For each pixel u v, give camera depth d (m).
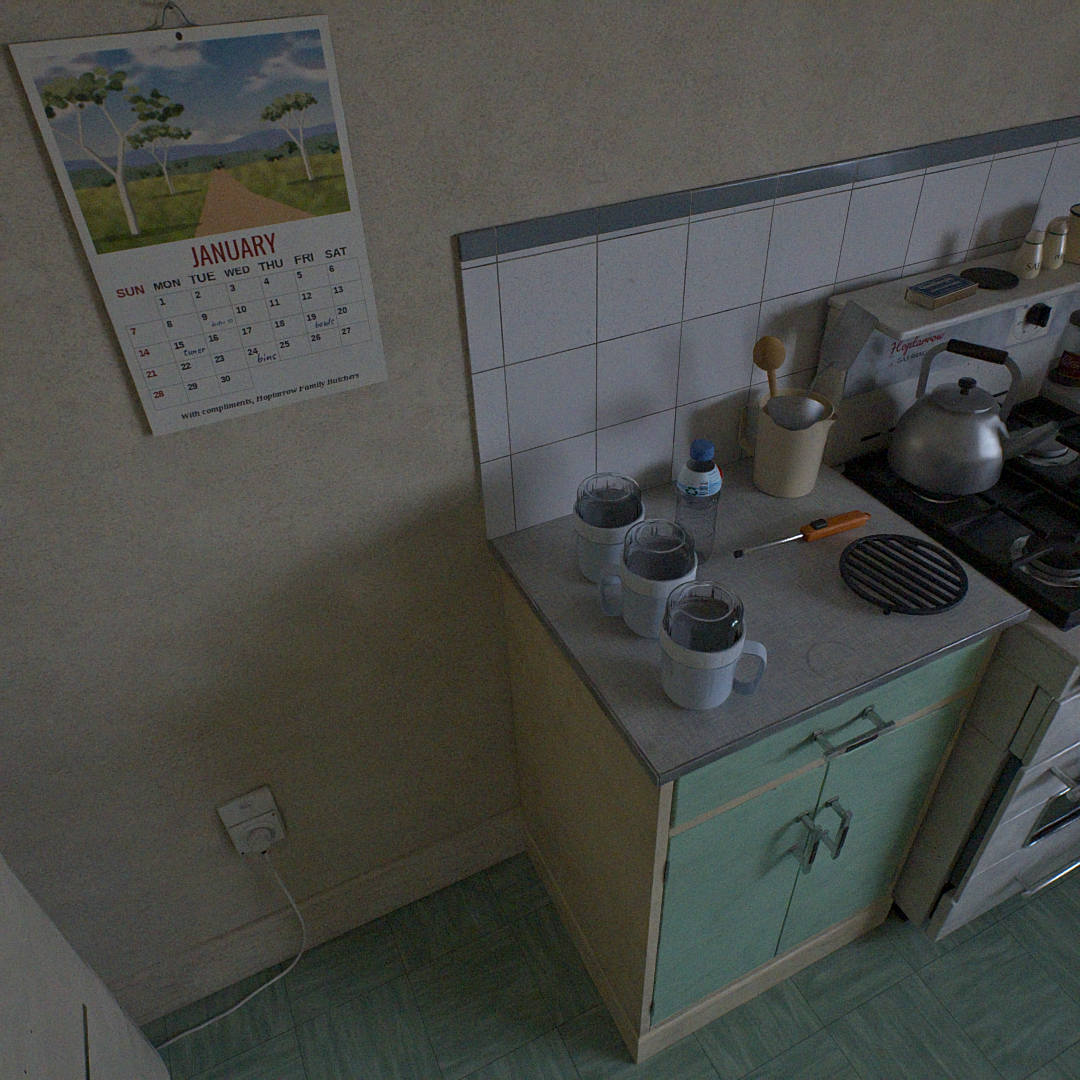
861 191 1.309
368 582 1.316
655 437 1.404
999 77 1.315
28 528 1.035
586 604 1.239
